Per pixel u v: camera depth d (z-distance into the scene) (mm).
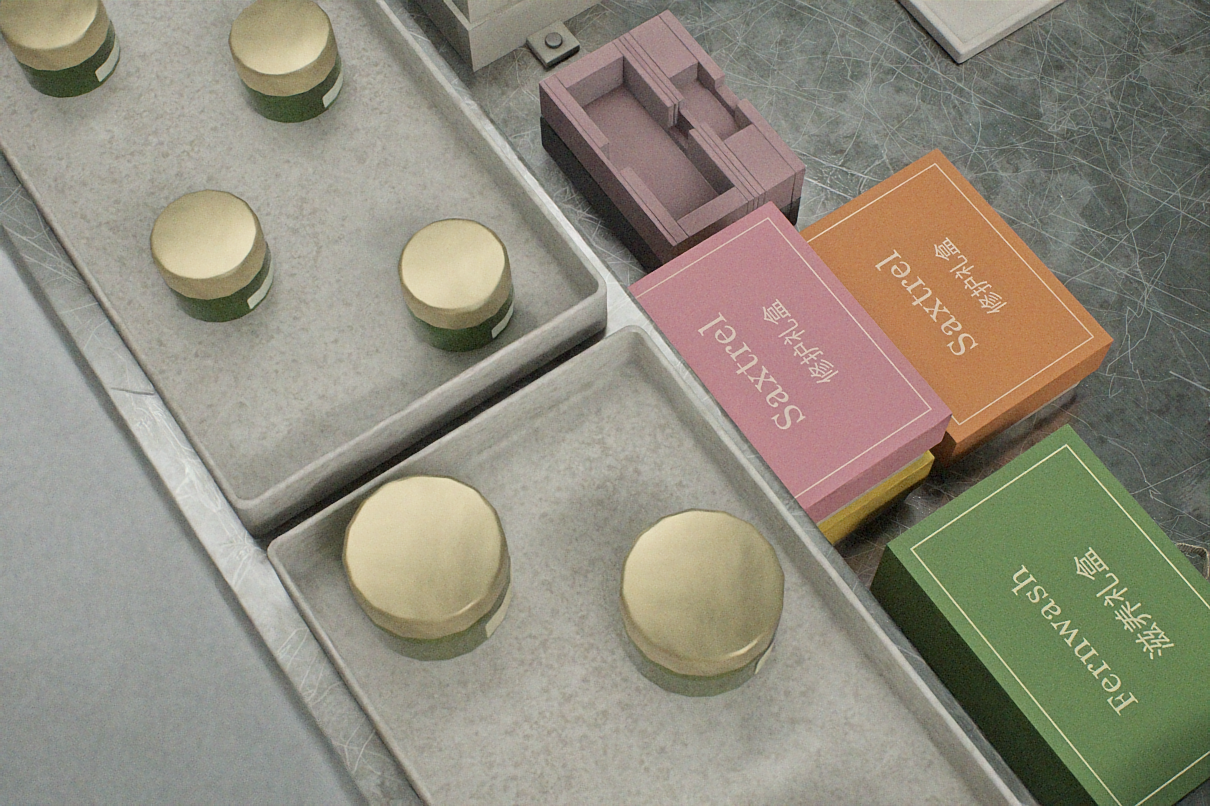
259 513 651
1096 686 830
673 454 678
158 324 705
